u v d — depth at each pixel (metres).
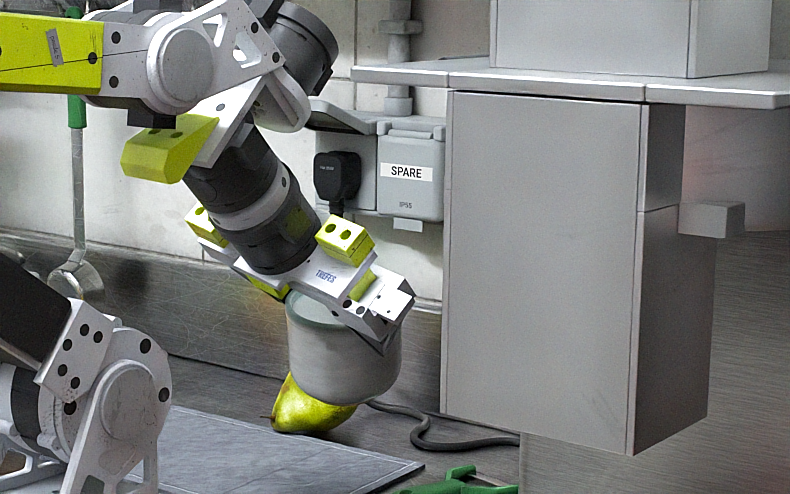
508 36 0.701
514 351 0.676
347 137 1.349
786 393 0.782
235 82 0.867
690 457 0.822
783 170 0.656
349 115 1.294
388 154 1.308
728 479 0.809
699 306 0.684
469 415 0.696
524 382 0.675
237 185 0.902
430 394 1.347
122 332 0.831
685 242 0.663
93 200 1.632
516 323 0.673
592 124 0.636
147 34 0.818
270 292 0.985
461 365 0.695
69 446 0.811
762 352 0.787
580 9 0.675
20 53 0.747
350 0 1.378
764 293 0.782
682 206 0.651
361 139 1.340
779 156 0.654
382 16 1.358
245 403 1.381
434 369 1.341
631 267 0.634
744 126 0.648
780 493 0.792
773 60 0.808
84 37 0.778
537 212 0.659
